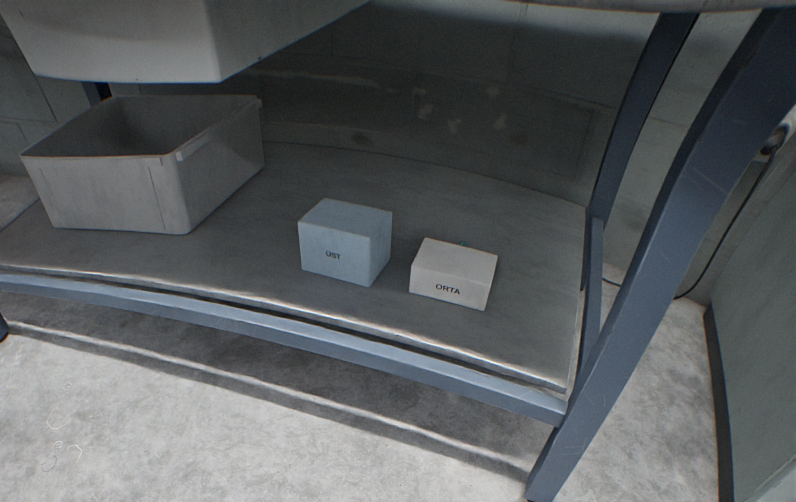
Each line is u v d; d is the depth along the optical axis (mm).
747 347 777
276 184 864
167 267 745
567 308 701
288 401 906
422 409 898
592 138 858
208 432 877
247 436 873
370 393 914
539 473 733
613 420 895
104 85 940
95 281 1094
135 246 782
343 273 703
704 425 898
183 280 727
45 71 452
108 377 942
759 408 702
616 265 1121
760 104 256
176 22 372
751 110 259
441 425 883
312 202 826
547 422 651
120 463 850
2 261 805
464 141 995
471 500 817
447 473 840
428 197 838
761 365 714
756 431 701
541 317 688
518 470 843
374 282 715
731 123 267
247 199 839
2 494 822
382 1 767
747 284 805
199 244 772
